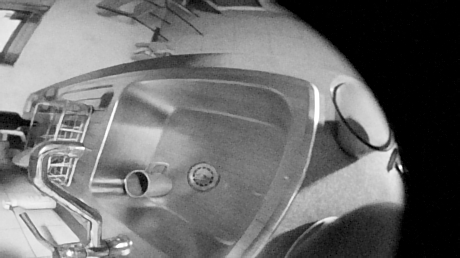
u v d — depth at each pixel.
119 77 0.389
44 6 0.608
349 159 0.072
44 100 0.737
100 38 1.022
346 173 0.081
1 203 0.681
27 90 1.123
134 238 0.381
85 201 0.528
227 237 0.370
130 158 0.516
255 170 0.313
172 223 0.441
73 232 0.595
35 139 0.916
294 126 0.132
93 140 0.502
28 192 0.836
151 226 0.413
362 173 0.056
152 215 0.467
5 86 1.027
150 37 1.144
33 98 0.842
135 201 0.536
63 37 0.914
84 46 1.038
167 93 0.367
